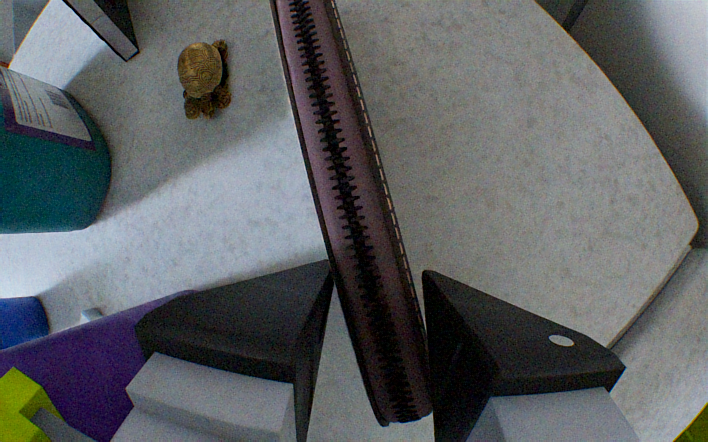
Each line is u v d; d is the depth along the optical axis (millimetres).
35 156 120
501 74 167
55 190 140
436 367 66
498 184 167
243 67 182
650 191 156
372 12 174
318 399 175
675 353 151
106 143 190
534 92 165
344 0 176
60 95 170
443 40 170
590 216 161
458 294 73
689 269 158
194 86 163
